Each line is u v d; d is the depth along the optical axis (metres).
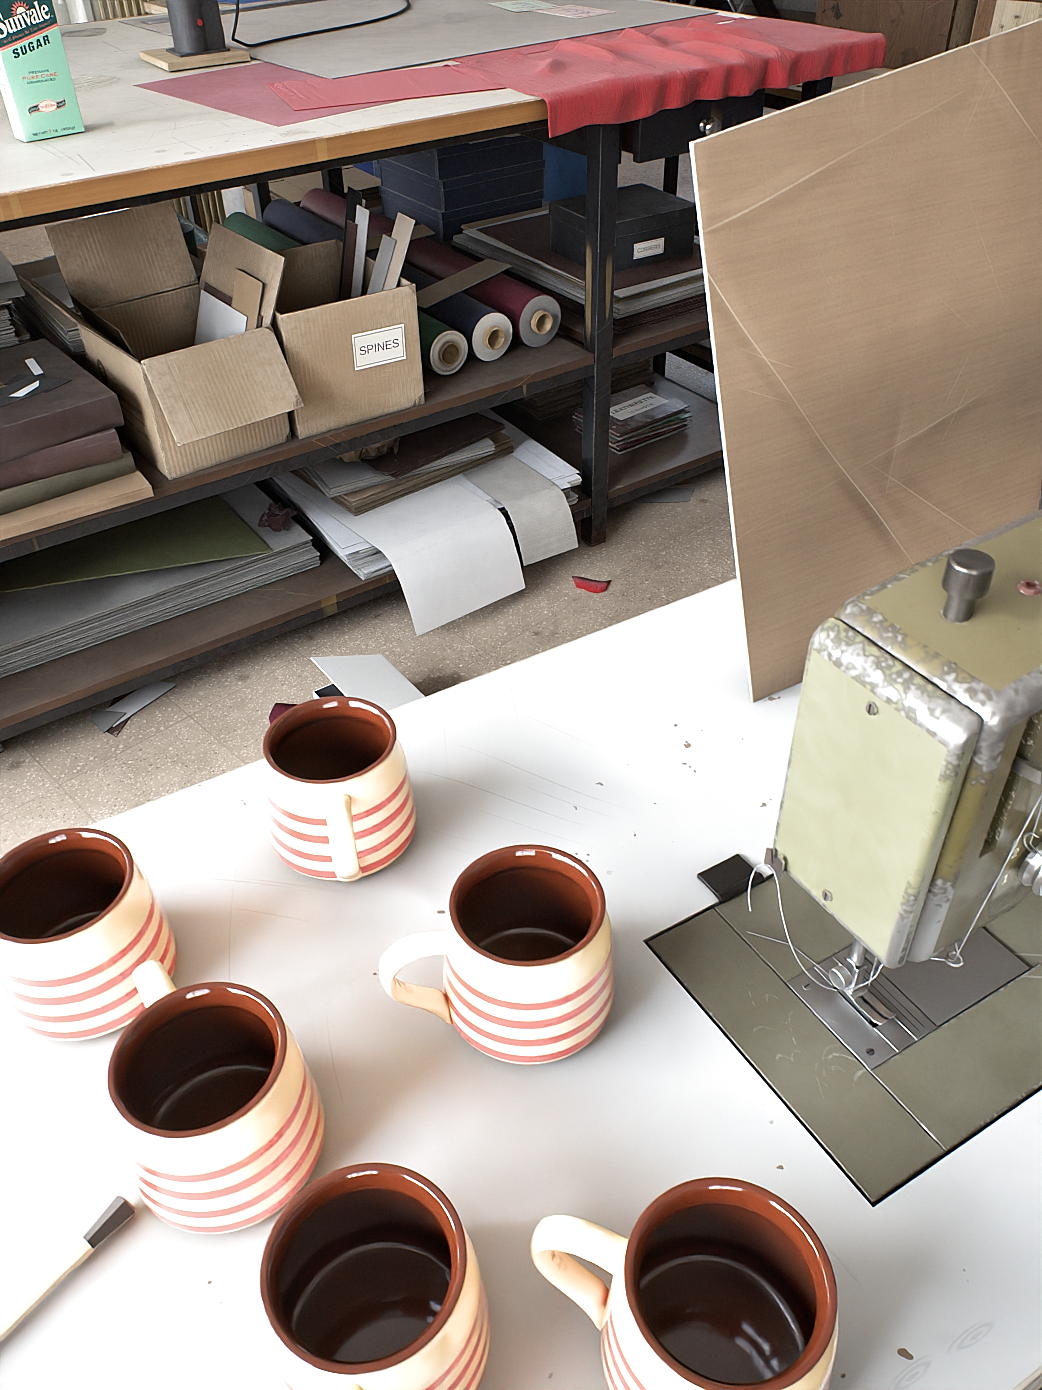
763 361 0.669
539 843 0.695
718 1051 0.578
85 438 1.676
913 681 0.426
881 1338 0.470
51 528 1.686
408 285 1.827
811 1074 0.567
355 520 2.137
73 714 2.001
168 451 1.743
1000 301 0.747
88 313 1.736
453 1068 0.574
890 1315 0.477
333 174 2.754
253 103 1.717
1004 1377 0.458
